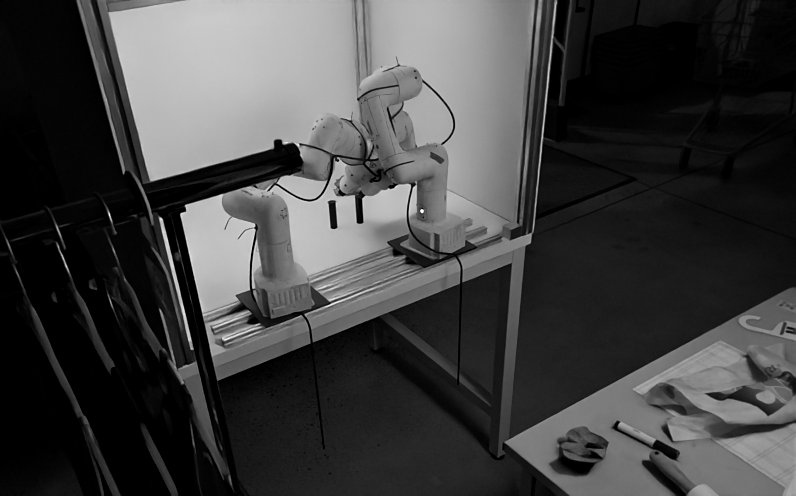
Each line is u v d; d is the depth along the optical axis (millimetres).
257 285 1741
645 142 4904
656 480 1423
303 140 2527
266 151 781
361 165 1957
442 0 2065
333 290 1884
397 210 2252
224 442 922
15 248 672
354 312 1855
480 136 2127
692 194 4226
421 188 1883
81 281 3811
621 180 4427
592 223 4011
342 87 2512
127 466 782
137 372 831
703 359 1717
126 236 1566
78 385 940
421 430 2736
